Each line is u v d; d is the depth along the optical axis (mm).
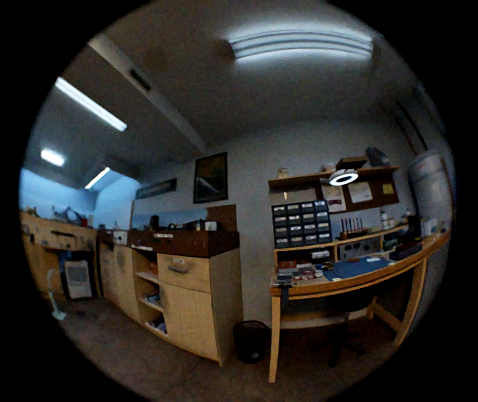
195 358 552
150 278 836
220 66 749
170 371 360
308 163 1241
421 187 514
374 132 1029
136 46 380
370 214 926
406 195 772
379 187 915
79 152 1215
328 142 1214
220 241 866
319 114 1214
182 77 796
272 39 481
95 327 434
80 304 592
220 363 508
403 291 339
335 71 656
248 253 1229
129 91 626
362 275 375
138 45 380
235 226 1321
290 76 821
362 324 566
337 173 569
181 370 398
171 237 797
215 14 305
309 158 1249
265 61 706
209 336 578
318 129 1281
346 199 1026
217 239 829
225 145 1613
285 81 879
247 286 1150
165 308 711
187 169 1719
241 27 425
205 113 1247
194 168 1682
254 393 238
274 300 497
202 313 632
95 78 358
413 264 271
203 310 635
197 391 231
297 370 378
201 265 707
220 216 1396
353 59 461
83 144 1113
